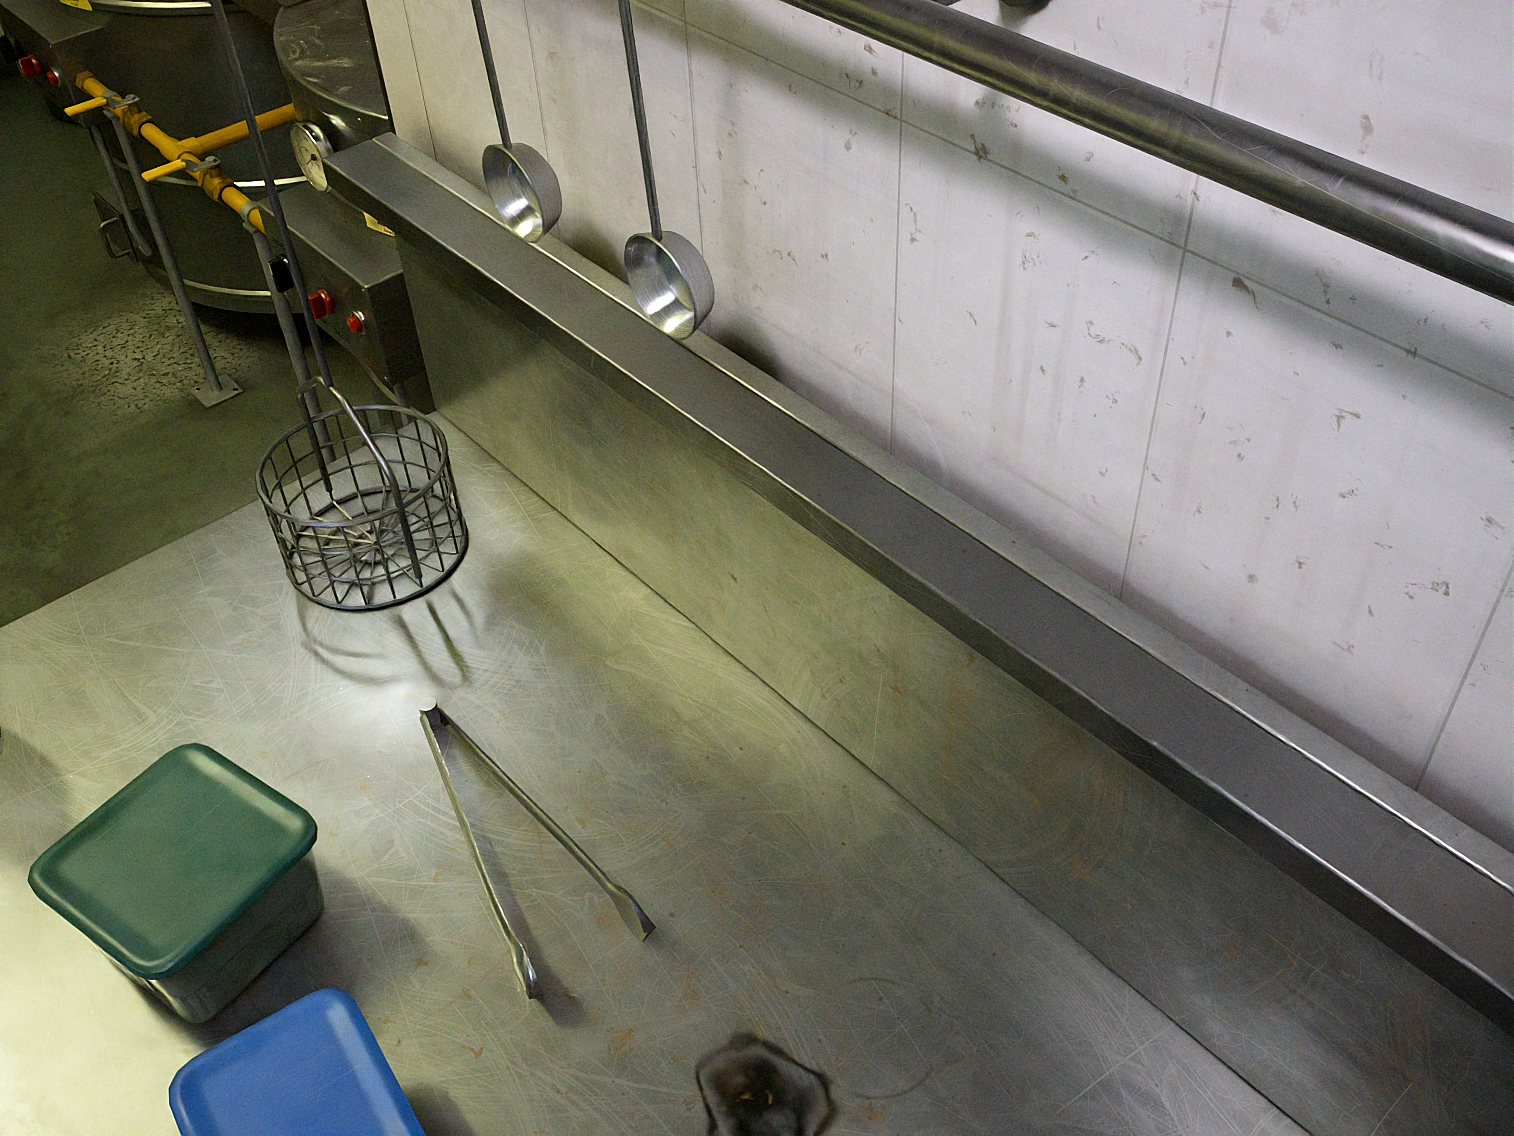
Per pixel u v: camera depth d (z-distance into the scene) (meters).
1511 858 0.725
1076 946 1.055
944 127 0.822
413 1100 0.992
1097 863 0.986
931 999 1.029
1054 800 0.990
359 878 1.127
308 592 1.357
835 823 1.144
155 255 2.901
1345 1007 0.855
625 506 1.303
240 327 3.076
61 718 1.263
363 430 1.261
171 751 1.097
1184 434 0.793
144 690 1.283
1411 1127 0.861
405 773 1.201
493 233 1.213
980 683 0.991
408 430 1.540
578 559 1.381
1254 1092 0.969
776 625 1.186
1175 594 0.860
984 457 0.938
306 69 1.889
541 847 1.140
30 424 2.859
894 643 1.054
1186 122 0.570
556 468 1.383
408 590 1.360
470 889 1.115
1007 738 0.998
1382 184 0.524
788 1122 0.969
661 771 1.190
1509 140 0.580
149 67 2.550
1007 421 0.903
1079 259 0.791
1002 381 0.889
